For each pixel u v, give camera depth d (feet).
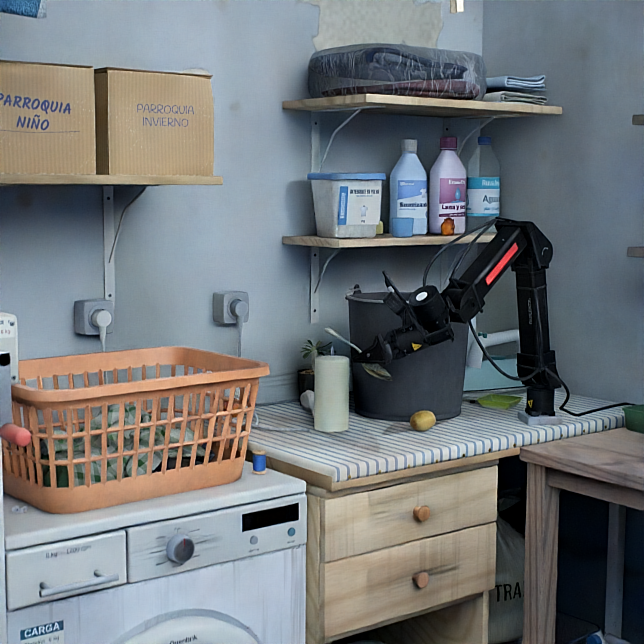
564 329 9.816
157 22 8.346
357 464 7.229
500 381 9.505
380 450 7.592
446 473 7.808
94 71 7.242
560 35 9.630
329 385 8.112
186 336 8.757
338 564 7.306
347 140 9.513
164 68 8.418
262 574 7.066
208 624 6.717
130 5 8.203
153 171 7.390
